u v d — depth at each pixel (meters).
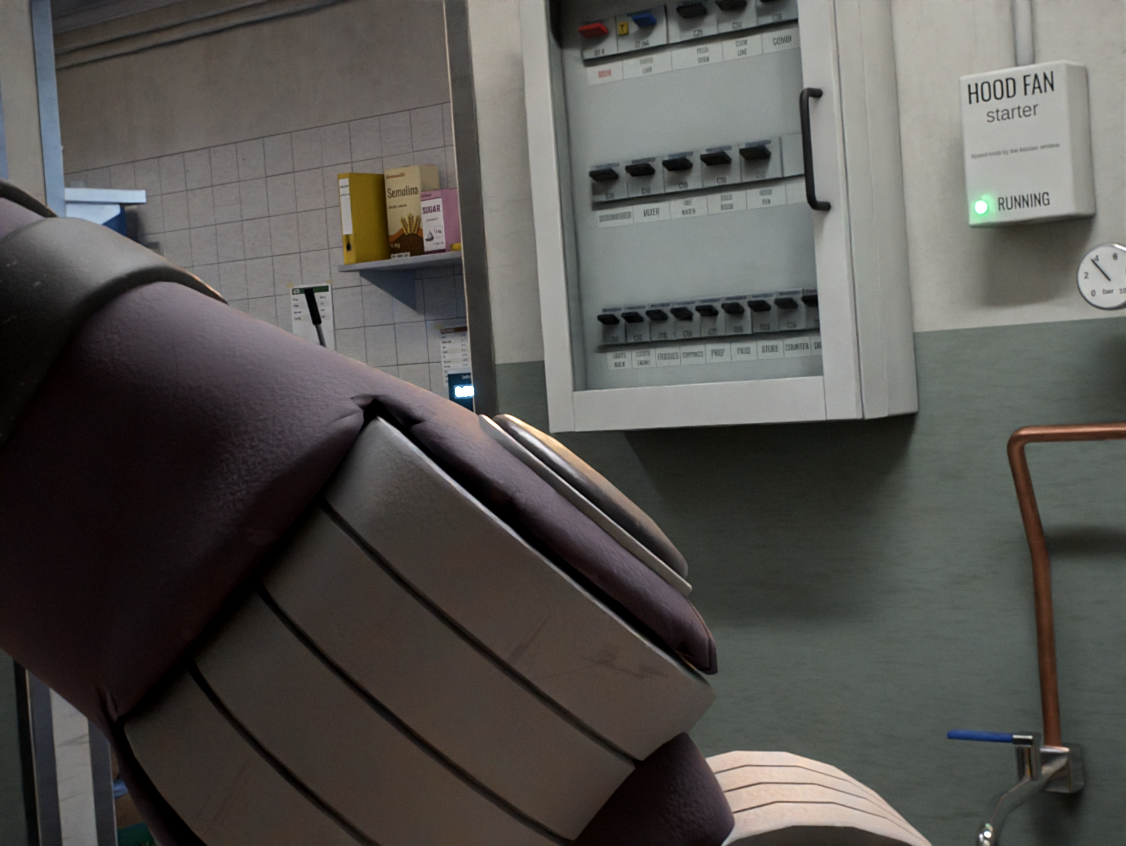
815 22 2.073
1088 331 2.059
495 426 0.189
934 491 2.182
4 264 0.204
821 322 2.093
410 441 0.184
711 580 2.375
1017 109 2.023
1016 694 2.137
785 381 2.125
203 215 7.638
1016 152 2.027
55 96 3.303
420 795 0.173
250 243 7.486
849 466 2.247
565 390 2.312
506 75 2.519
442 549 0.175
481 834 0.176
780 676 2.323
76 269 0.204
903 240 2.167
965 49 2.124
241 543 0.182
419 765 0.173
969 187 2.062
